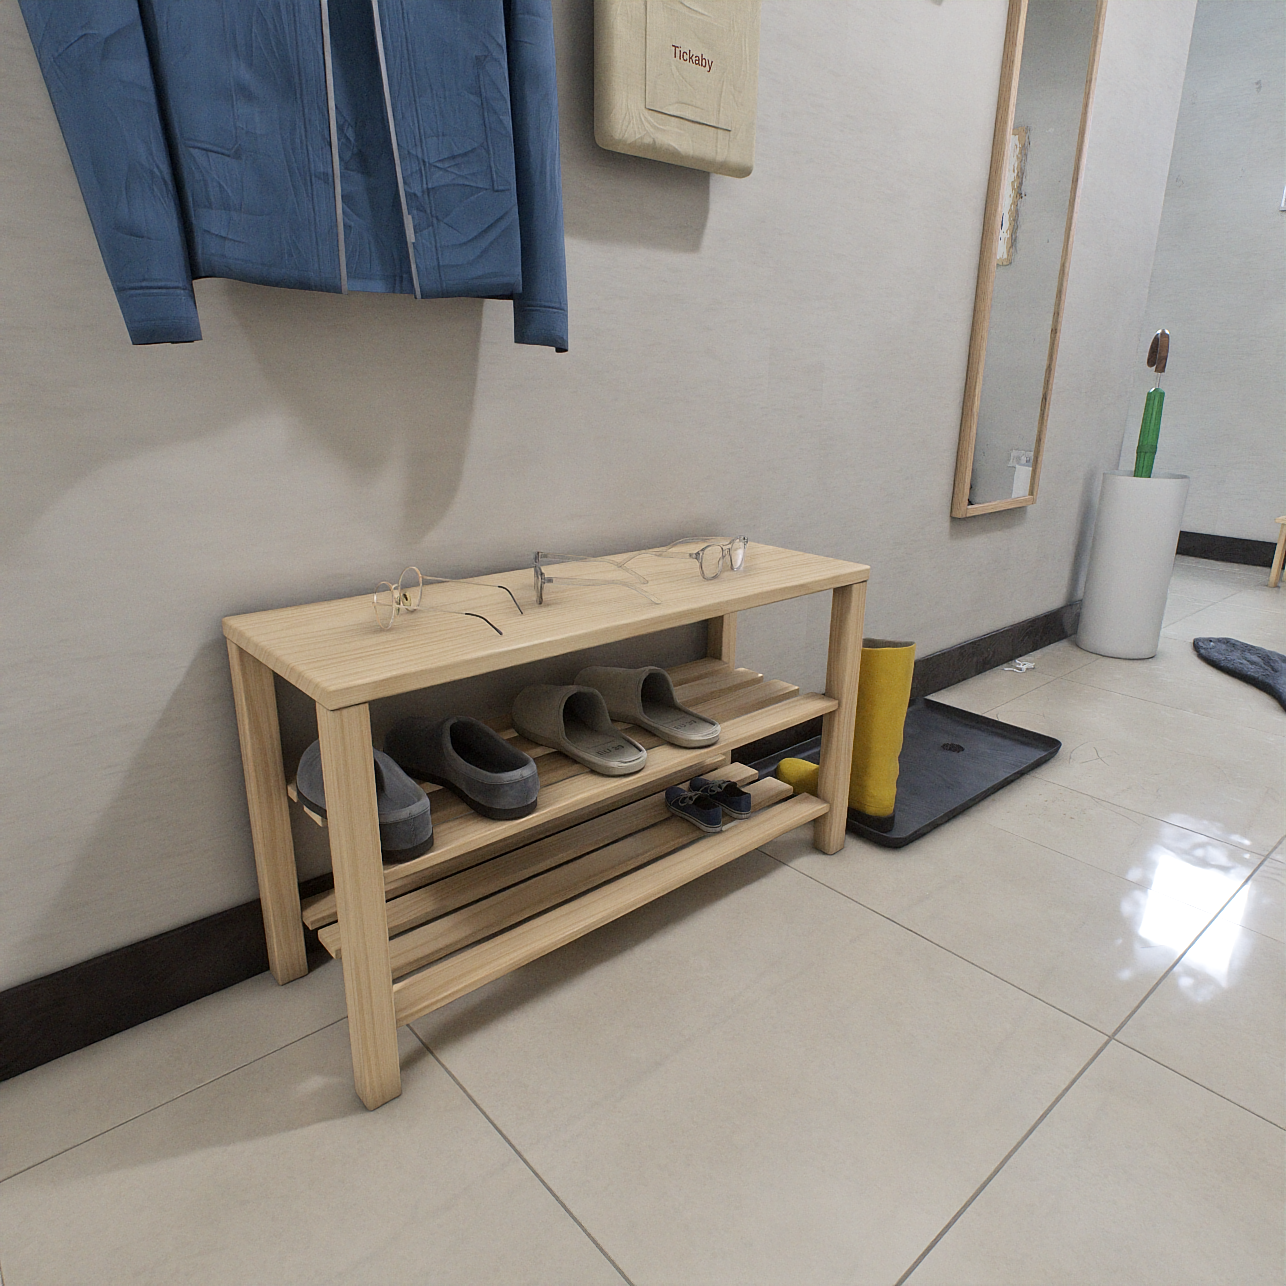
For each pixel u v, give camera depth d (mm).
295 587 1018
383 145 915
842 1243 763
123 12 714
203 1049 968
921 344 1738
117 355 851
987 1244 764
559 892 1112
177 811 986
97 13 700
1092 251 2123
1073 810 1528
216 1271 732
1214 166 3412
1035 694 2080
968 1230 776
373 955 848
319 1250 750
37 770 886
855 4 1405
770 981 1089
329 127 865
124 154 728
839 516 1687
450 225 954
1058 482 2286
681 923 1200
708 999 1056
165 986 1012
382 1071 887
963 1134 874
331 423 1002
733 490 1473
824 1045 987
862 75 1452
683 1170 830
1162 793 1595
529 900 1094
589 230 1172
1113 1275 739
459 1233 767
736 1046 983
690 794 1288
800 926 1198
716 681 1374
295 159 847
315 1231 767
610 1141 860
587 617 978
